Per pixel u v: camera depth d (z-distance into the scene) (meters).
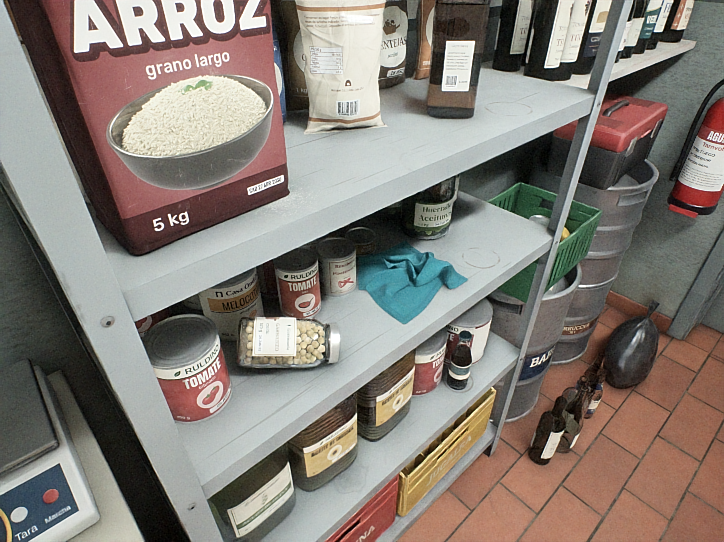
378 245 0.995
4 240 0.682
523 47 1.156
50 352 0.805
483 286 0.878
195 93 0.385
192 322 0.632
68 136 0.378
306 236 0.493
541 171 1.522
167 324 0.629
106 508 0.618
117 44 0.331
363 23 0.607
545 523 1.366
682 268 1.867
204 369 0.591
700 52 1.547
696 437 1.599
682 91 1.628
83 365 0.859
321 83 0.640
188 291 0.421
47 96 0.376
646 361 1.680
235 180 0.453
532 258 0.991
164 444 0.481
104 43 0.325
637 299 2.062
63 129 0.381
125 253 0.423
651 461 1.526
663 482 1.468
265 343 0.655
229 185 0.451
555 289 1.424
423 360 1.067
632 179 1.587
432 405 1.123
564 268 1.344
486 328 1.164
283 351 0.660
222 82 0.398
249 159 0.453
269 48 0.419
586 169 1.384
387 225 1.063
